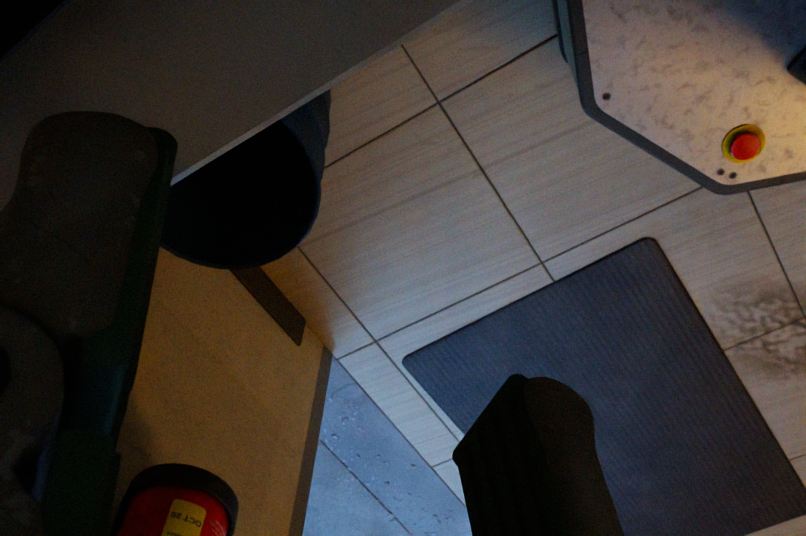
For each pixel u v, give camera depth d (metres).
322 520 1.748
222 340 1.194
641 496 1.656
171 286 1.143
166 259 1.161
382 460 1.633
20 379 0.054
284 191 1.154
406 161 1.250
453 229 1.316
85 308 0.061
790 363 1.445
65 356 0.060
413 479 1.661
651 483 1.632
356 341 1.458
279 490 1.155
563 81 1.166
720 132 0.915
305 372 1.364
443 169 1.255
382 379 1.509
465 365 1.475
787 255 1.317
